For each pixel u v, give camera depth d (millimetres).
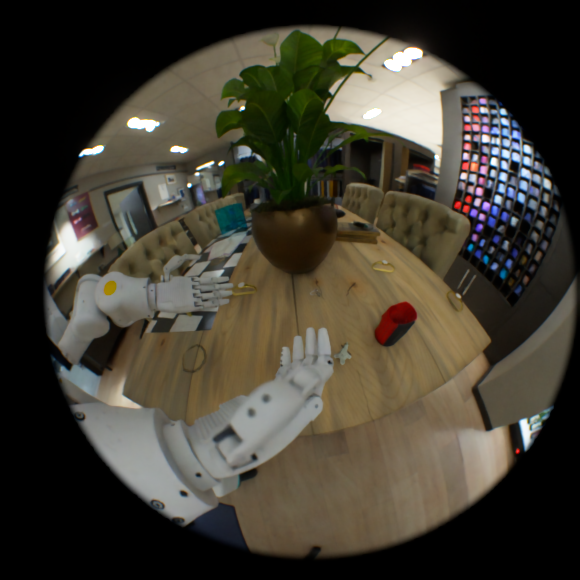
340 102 1039
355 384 192
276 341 257
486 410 316
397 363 207
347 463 433
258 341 257
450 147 561
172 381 175
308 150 201
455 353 192
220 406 91
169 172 1832
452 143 506
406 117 1021
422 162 2707
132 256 278
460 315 256
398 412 619
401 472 307
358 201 929
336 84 584
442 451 307
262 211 269
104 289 77
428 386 164
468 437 278
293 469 419
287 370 158
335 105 1150
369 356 225
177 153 1482
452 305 283
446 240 354
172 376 183
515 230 338
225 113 133
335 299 329
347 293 342
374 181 3732
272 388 53
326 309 309
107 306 78
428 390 159
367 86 523
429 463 282
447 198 945
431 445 376
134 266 299
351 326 274
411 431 500
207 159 2539
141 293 139
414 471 280
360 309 303
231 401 100
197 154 2130
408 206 522
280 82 73
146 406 115
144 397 127
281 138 178
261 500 222
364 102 932
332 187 3579
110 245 765
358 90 651
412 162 3096
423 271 400
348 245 536
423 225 452
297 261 326
